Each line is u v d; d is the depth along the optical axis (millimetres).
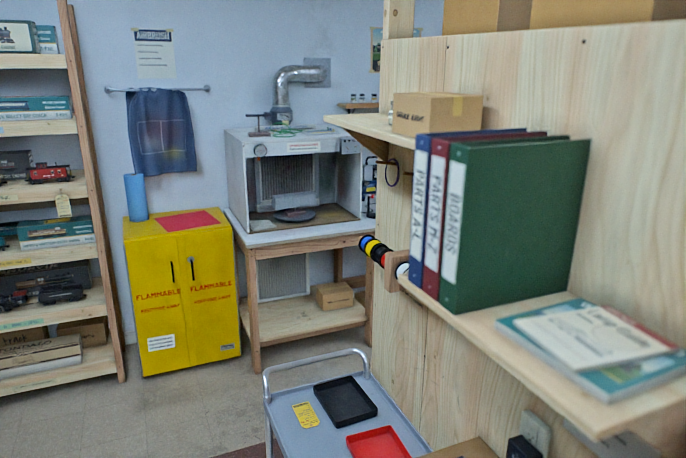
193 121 3103
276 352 3279
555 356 716
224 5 2975
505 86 1060
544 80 960
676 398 660
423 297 950
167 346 2960
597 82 853
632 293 840
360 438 1496
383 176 1633
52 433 2558
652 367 699
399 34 1519
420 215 929
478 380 1279
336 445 1481
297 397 1689
